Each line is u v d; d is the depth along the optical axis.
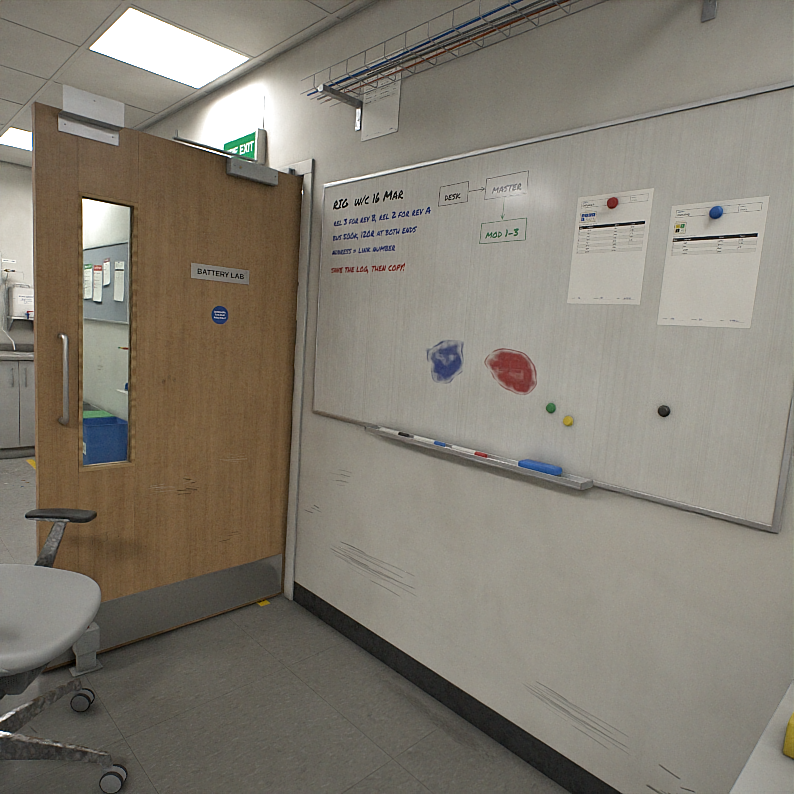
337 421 2.433
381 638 2.274
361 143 2.253
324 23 2.334
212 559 2.482
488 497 1.865
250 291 2.434
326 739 1.833
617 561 1.555
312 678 2.142
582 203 1.573
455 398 1.932
